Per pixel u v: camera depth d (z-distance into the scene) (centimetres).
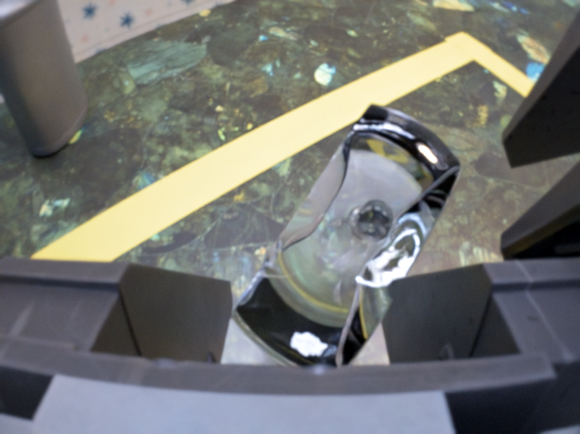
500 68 43.8
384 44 43.9
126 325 5.9
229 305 14.5
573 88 9.6
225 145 33.8
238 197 31.0
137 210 29.8
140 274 6.5
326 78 39.5
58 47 27.5
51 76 27.9
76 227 28.7
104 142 33.5
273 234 29.4
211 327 11.6
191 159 32.8
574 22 9.2
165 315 7.7
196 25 44.2
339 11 47.6
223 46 41.8
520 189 33.4
